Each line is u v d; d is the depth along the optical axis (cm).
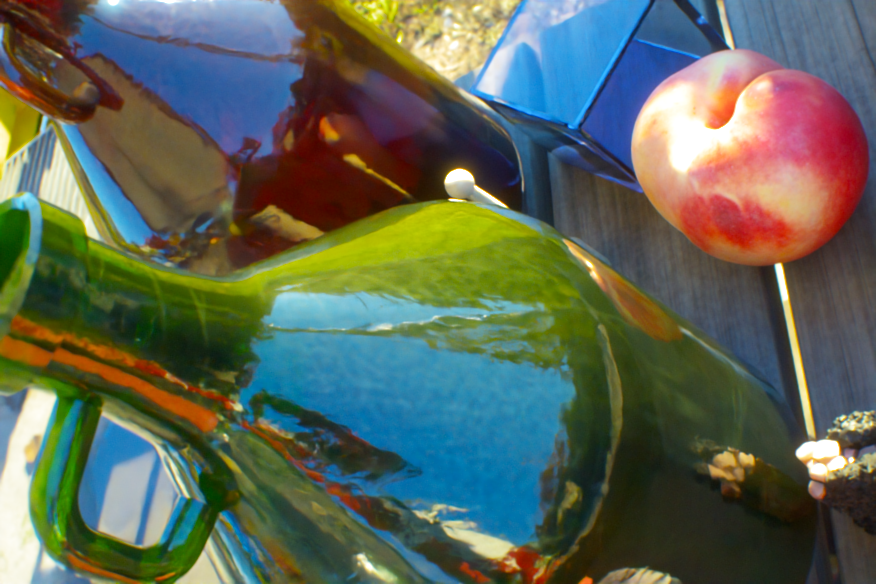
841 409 38.6
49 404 210.2
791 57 45.9
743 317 43.1
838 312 40.1
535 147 55.8
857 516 32.3
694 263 45.7
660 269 46.9
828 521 79.4
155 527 168.6
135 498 175.6
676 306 45.6
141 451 179.5
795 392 41.8
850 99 43.1
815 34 45.5
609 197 50.4
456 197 42.1
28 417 214.8
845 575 36.2
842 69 43.9
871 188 41.0
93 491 186.4
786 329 43.5
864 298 39.6
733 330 43.2
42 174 181.4
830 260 41.2
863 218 40.8
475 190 42.5
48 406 210.2
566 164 53.2
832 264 41.0
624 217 49.4
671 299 45.9
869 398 38.0
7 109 226.8
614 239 49.3
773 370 41.3
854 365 38.9
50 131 185.8
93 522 182.8
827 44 44.8
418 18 169.2
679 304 45.5
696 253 45.8
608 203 50.3
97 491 184.8
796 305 41.5
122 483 180.1
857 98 42.9
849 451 31.8
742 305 43.3
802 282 41.7
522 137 56.0
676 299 45.7
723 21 126.6
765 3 48.0
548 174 55.9
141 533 171.3
